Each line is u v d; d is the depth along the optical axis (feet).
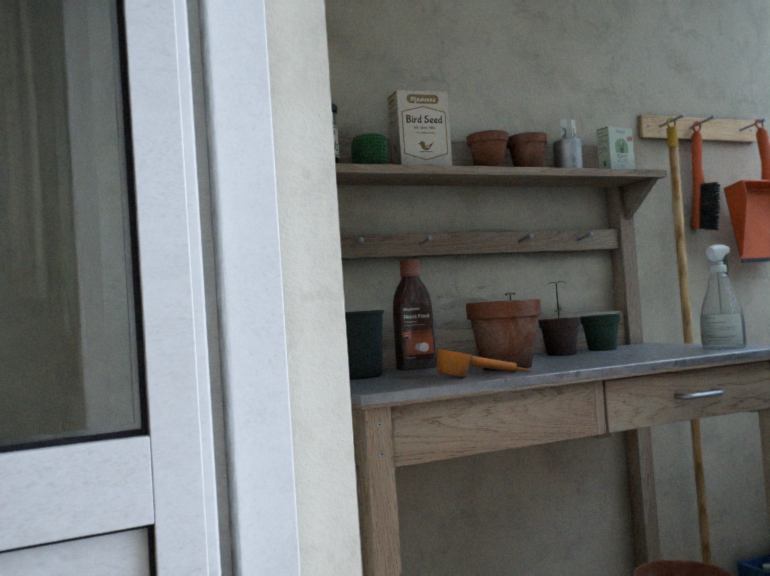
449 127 5.203
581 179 5.660
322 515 3.191
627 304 6.108
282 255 3.185
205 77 3.027
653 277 6.438
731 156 6.891
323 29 3.320
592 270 6.179
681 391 4.597
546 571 5.833
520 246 5.767
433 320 5.560
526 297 5.903
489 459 5.685
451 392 3.871
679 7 6.733
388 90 5.518
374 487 3.737
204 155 3.076
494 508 5.678
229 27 2.947
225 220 2.897
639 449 6.071
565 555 5.912
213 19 2.924
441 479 5.512
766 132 6.631
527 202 5.958
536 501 5.833
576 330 5.415
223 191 2.901
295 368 3.180
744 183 6.431
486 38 5.889
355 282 5.326
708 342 5.066
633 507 6.157
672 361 4.483
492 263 5.795
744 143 6.967
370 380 4.433
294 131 3.238
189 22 3.083
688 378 4.625
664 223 6.522
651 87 6.549
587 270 6.159
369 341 4.587
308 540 3.161
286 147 3.220
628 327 6.105
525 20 6.049
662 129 6.503
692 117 6.656
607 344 5.580
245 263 2.919
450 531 5.518
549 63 6.121
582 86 6.245
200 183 3.063
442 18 5.738
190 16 3.086
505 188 5.882
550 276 6.007
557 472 5.927
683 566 5.435
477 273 5.736
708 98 6.815
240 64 2.957
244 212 2.929
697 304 6.622
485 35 5.887
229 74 2.937
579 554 5.966
